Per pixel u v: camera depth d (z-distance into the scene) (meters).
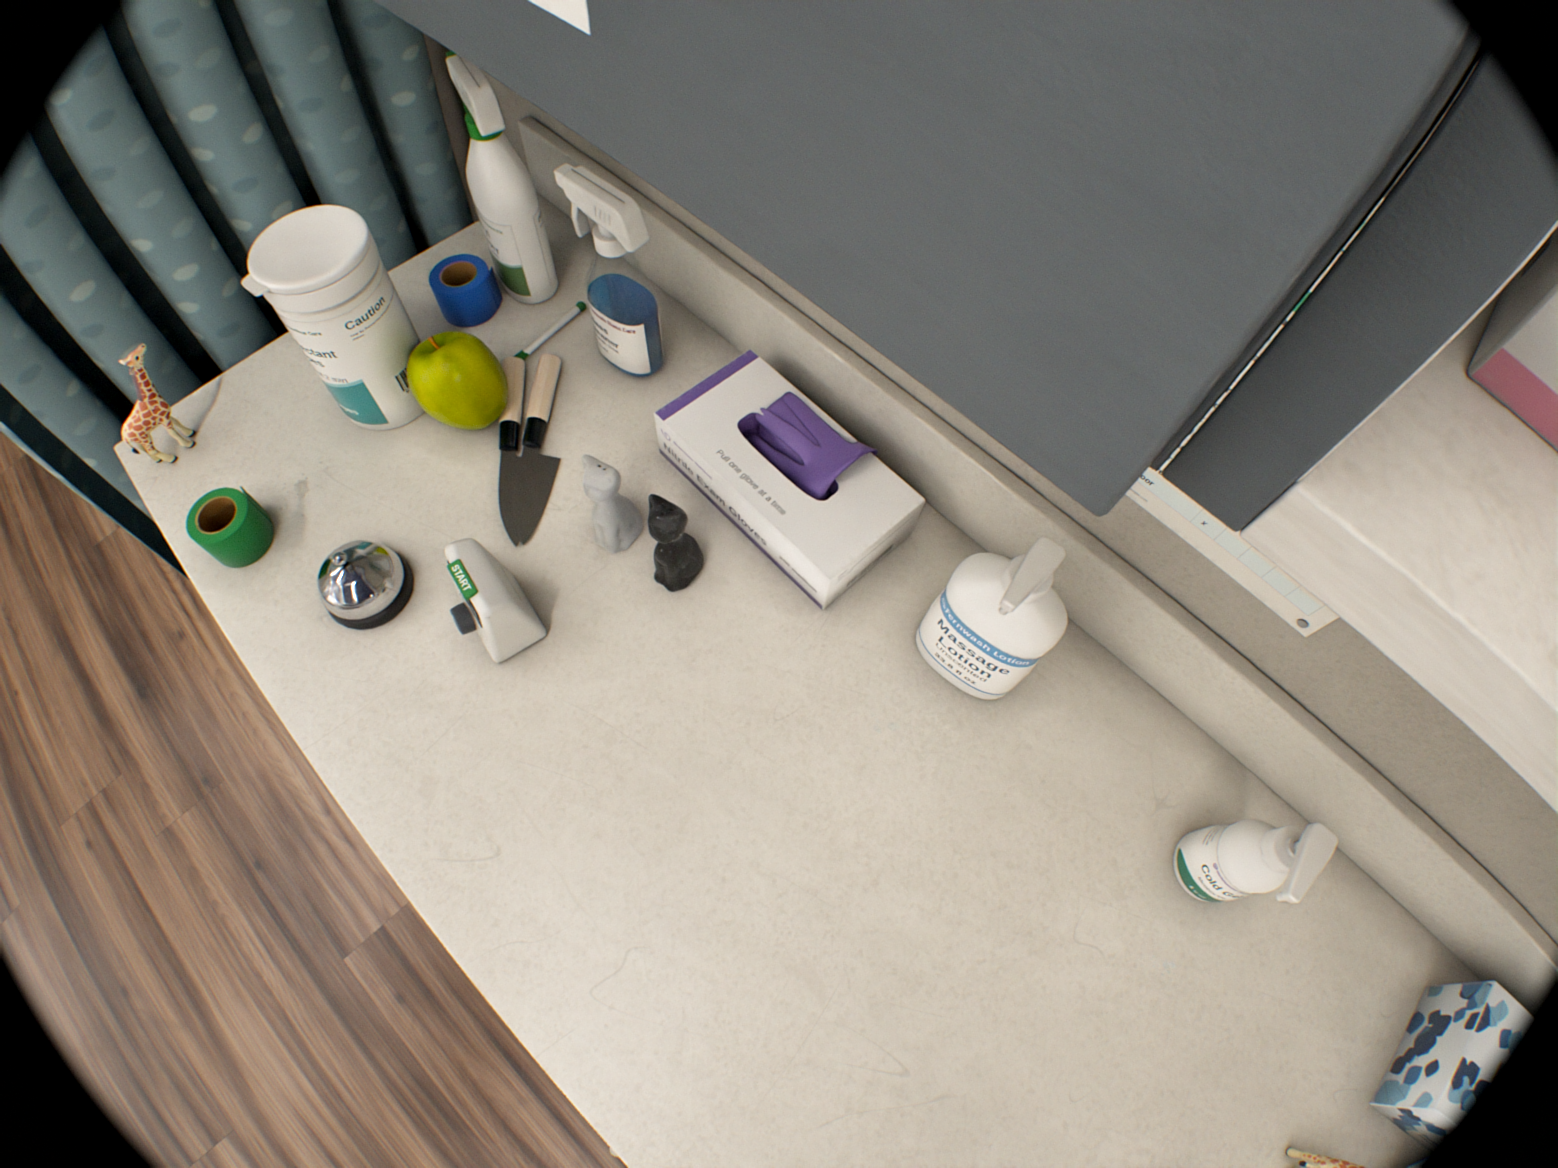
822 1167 0.504
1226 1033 0.555
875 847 0.610
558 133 0.850
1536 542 0.119
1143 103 0.081
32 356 0.691
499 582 0.606
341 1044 1.249
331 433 0.762
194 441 0.746
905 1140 0.515
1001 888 0.601
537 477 0.745
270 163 0.770
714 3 0.117
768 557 0.722
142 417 0.679
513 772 0.620
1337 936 0.591
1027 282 0.111
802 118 0.121
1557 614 0.112
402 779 0.611
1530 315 0.119
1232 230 0.084
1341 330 0.099
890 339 0.142
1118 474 0.122
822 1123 0.518
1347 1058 0.545
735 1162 0.503
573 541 0.721
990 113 0.096
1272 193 0.077
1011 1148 0.514
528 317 0.847
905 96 0.104
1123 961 0.578
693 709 0.654
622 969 0.558
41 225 0.612
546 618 0.684
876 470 0.699
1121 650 0.685
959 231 0.114
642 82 0.143
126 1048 1.191
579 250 0.900
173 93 0.648
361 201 0.879
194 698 1.515
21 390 0.701
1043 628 0.552
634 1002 0.548
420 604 0.682
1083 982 0.570
